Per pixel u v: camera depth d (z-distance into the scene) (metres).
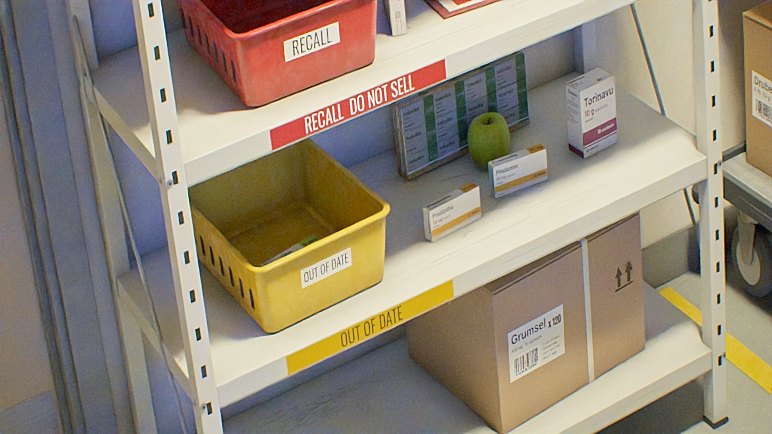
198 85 2.594
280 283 2.579
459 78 2.956
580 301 2.904
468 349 2.907
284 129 2.454
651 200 2.827
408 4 2.729
